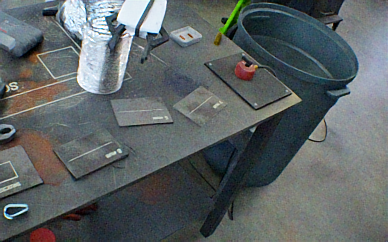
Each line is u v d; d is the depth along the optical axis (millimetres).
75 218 1558
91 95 1131
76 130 1026
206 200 1823
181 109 1190
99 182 935
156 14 968
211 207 1803
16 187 849
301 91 1752
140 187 1773
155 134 1095
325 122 2876
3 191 831
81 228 1548
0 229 773
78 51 1255
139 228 1626
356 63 1925
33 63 1158
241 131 1210
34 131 983
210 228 1882
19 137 955
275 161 2100
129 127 1086
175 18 1563
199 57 1414
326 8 2989
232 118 1230
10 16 1225
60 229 1516
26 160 908
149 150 1049
